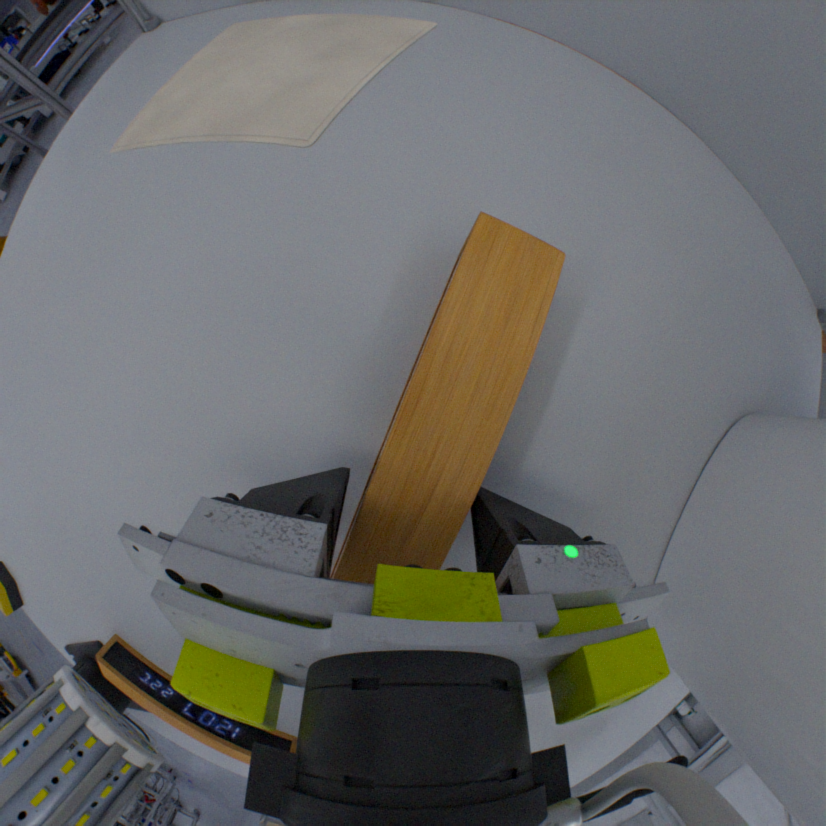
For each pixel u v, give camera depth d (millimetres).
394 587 70
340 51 148
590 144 166
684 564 169
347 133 163
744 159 129
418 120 163
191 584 70
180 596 62
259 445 181
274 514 96
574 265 176
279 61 146
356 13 137
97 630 195
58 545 184
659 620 181
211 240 167
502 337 127
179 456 180
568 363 182
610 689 50
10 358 160
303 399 179
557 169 169
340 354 178
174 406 177
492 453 131
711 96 92
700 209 172
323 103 157
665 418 188
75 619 194
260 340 175
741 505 134
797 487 86
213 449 180
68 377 170
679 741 813
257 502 104
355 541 133
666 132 162
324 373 179
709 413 190
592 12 82
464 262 123
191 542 78
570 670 64
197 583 69
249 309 173
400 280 175
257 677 67
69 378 170
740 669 67
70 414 173
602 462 189
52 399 170
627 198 172
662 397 187
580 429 186
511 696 53
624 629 71
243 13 122
